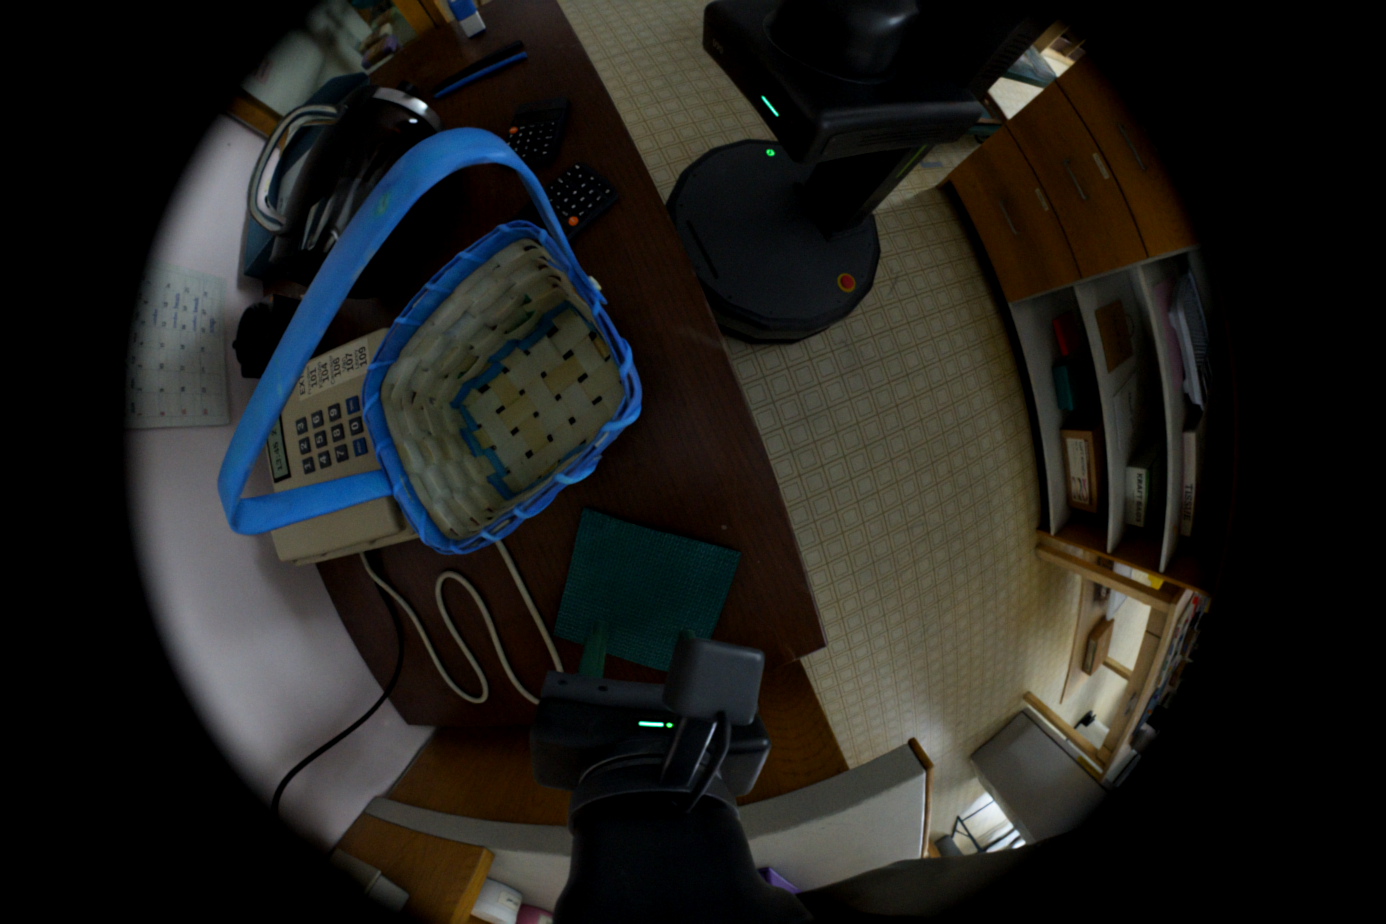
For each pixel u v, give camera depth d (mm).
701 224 766
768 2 236
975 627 1068
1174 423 382
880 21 163
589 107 283
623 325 296
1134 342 605
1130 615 1070
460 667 317
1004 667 1080
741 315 780
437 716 323
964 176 811
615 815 77
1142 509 556
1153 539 517
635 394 173
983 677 1083
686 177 760
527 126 277
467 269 190
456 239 293
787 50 241
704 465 301
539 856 160
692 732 90
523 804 228
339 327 298
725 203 762
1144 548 530
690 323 295
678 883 52
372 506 241
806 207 760
